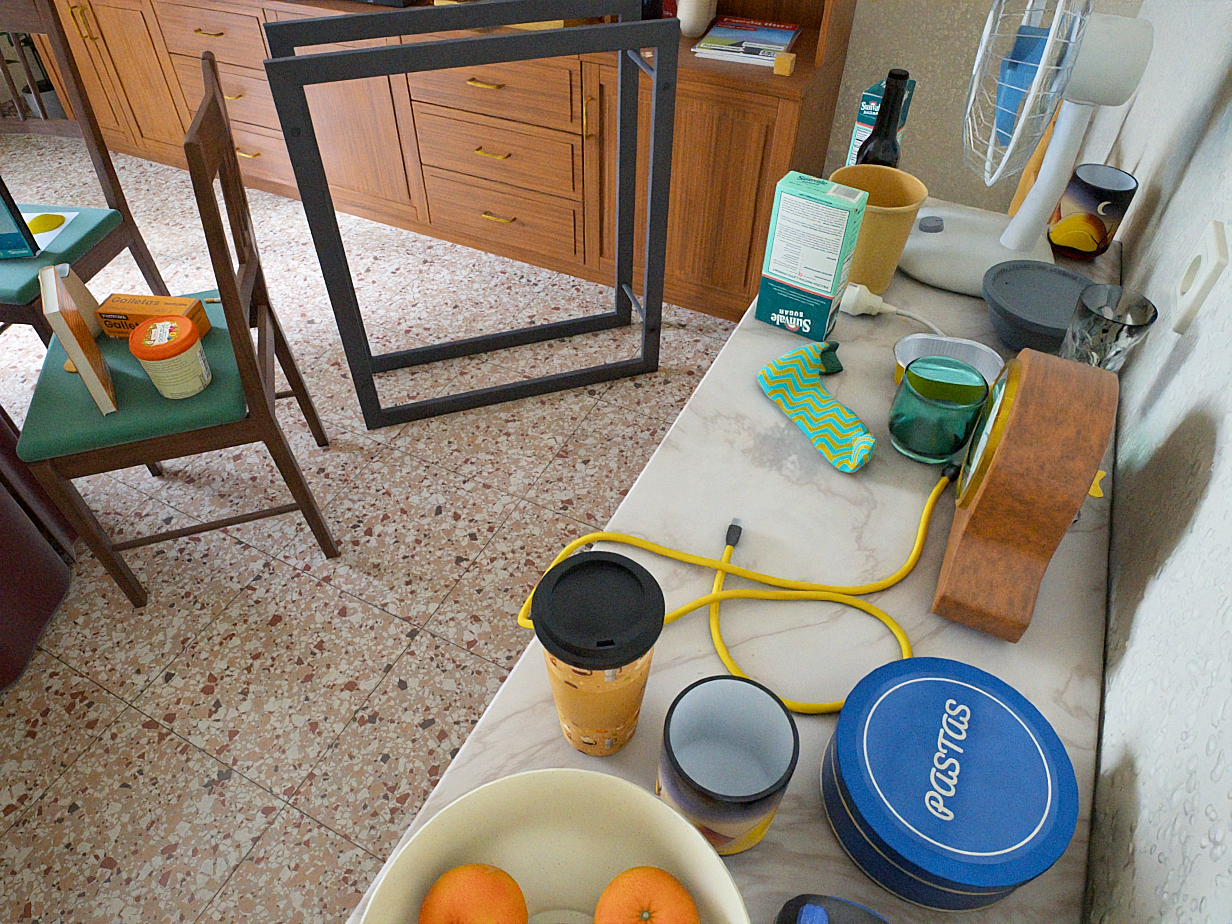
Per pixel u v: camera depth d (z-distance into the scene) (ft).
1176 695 1.597
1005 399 1.955
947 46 6.447
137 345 4.276
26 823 4.273
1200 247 2.347
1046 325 2.729
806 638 2.087
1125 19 2.657
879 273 3.155
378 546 5.701
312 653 5.073
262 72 8.130
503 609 5.326
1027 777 1.605
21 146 10.656
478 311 7.796
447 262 8.442
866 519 2.382
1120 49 2.633
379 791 4.444
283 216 9.167
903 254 3.344
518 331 7.302
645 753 1.862
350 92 7.785
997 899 1.581
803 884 1.656
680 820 1.514
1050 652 2.056
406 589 5.436
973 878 1.468
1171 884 1.352
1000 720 1.696
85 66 9.370
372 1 7.224
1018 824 1.538
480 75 6.968
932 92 6.729
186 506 5.959
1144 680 1.778
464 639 5.158
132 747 4.603
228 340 4.912
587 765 1.840
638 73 5.951
